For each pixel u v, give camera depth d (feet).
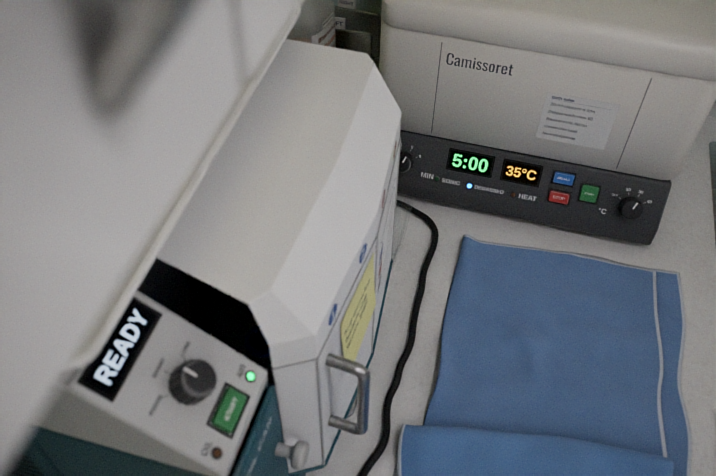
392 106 2.069
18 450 1.742
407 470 2.404
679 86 2.597
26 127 0.335
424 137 3.105
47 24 0.334
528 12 2.598
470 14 2.627
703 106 2.637
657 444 2.493
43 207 0.361
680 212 3.258
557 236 3.150
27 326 0.369
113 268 0.444
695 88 2.585
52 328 0.392
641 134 2.792
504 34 2.636
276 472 1.871
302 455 1.778
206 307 2.556
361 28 3.890
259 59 0.612
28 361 0.377
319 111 1.883
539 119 2.872
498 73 2.766
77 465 1.699
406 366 2.702
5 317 0.350
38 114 0.341
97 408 1.388
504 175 3.071
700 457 2.478
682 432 2.534
